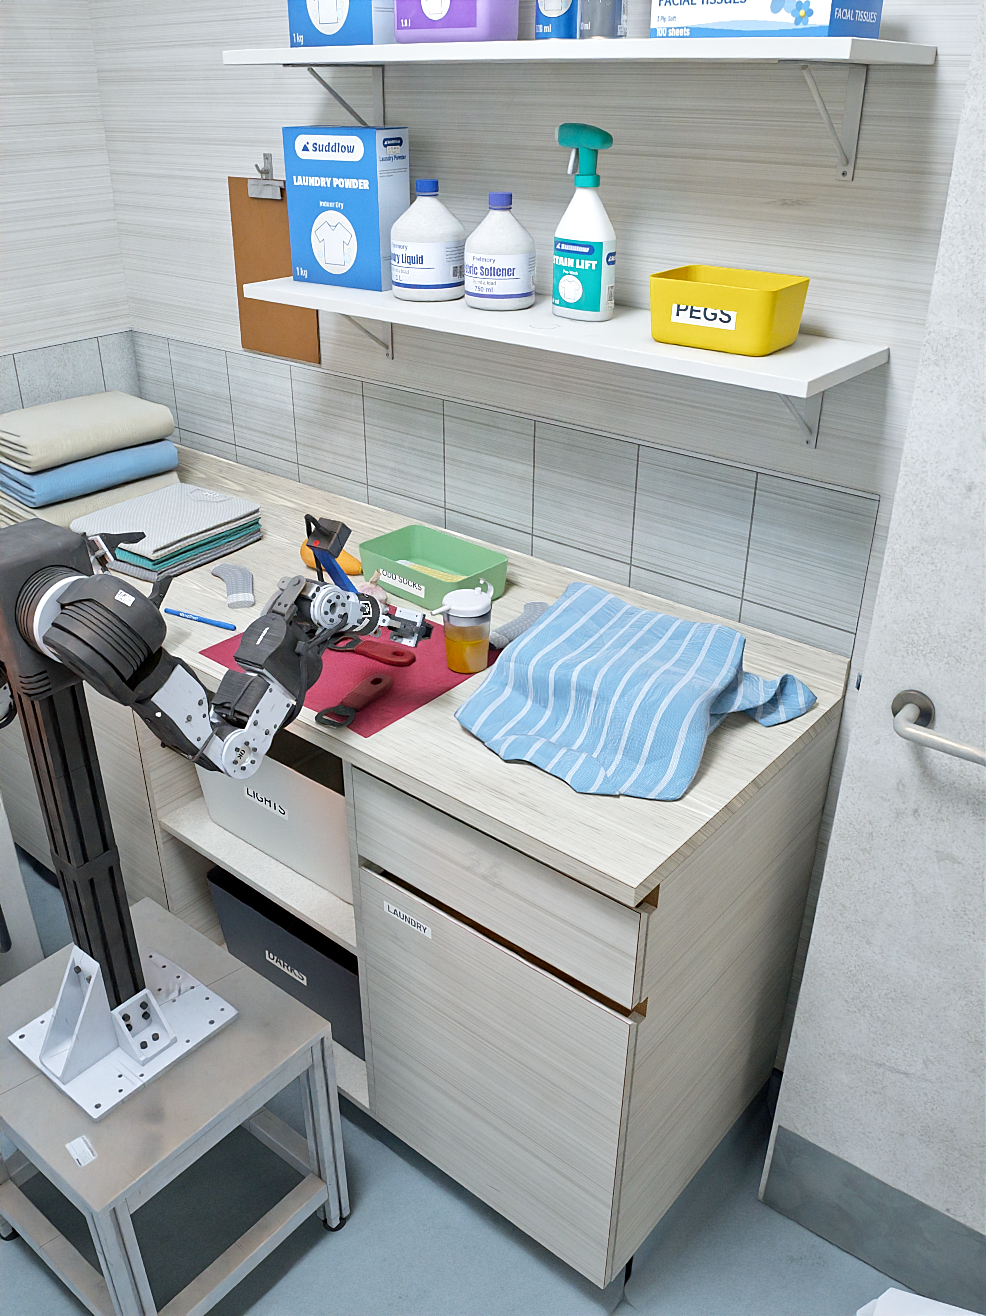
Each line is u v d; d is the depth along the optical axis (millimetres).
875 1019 1543
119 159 2223
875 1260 1725
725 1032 1660
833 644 1570
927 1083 1528
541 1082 1511
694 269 1419
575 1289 1715
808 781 1584
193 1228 1805
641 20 1410
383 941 1642
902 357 1358
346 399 2043
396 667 1659
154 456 2209
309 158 1663
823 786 1650
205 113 2007
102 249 2302
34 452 2017
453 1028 1606
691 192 1456
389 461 2029
